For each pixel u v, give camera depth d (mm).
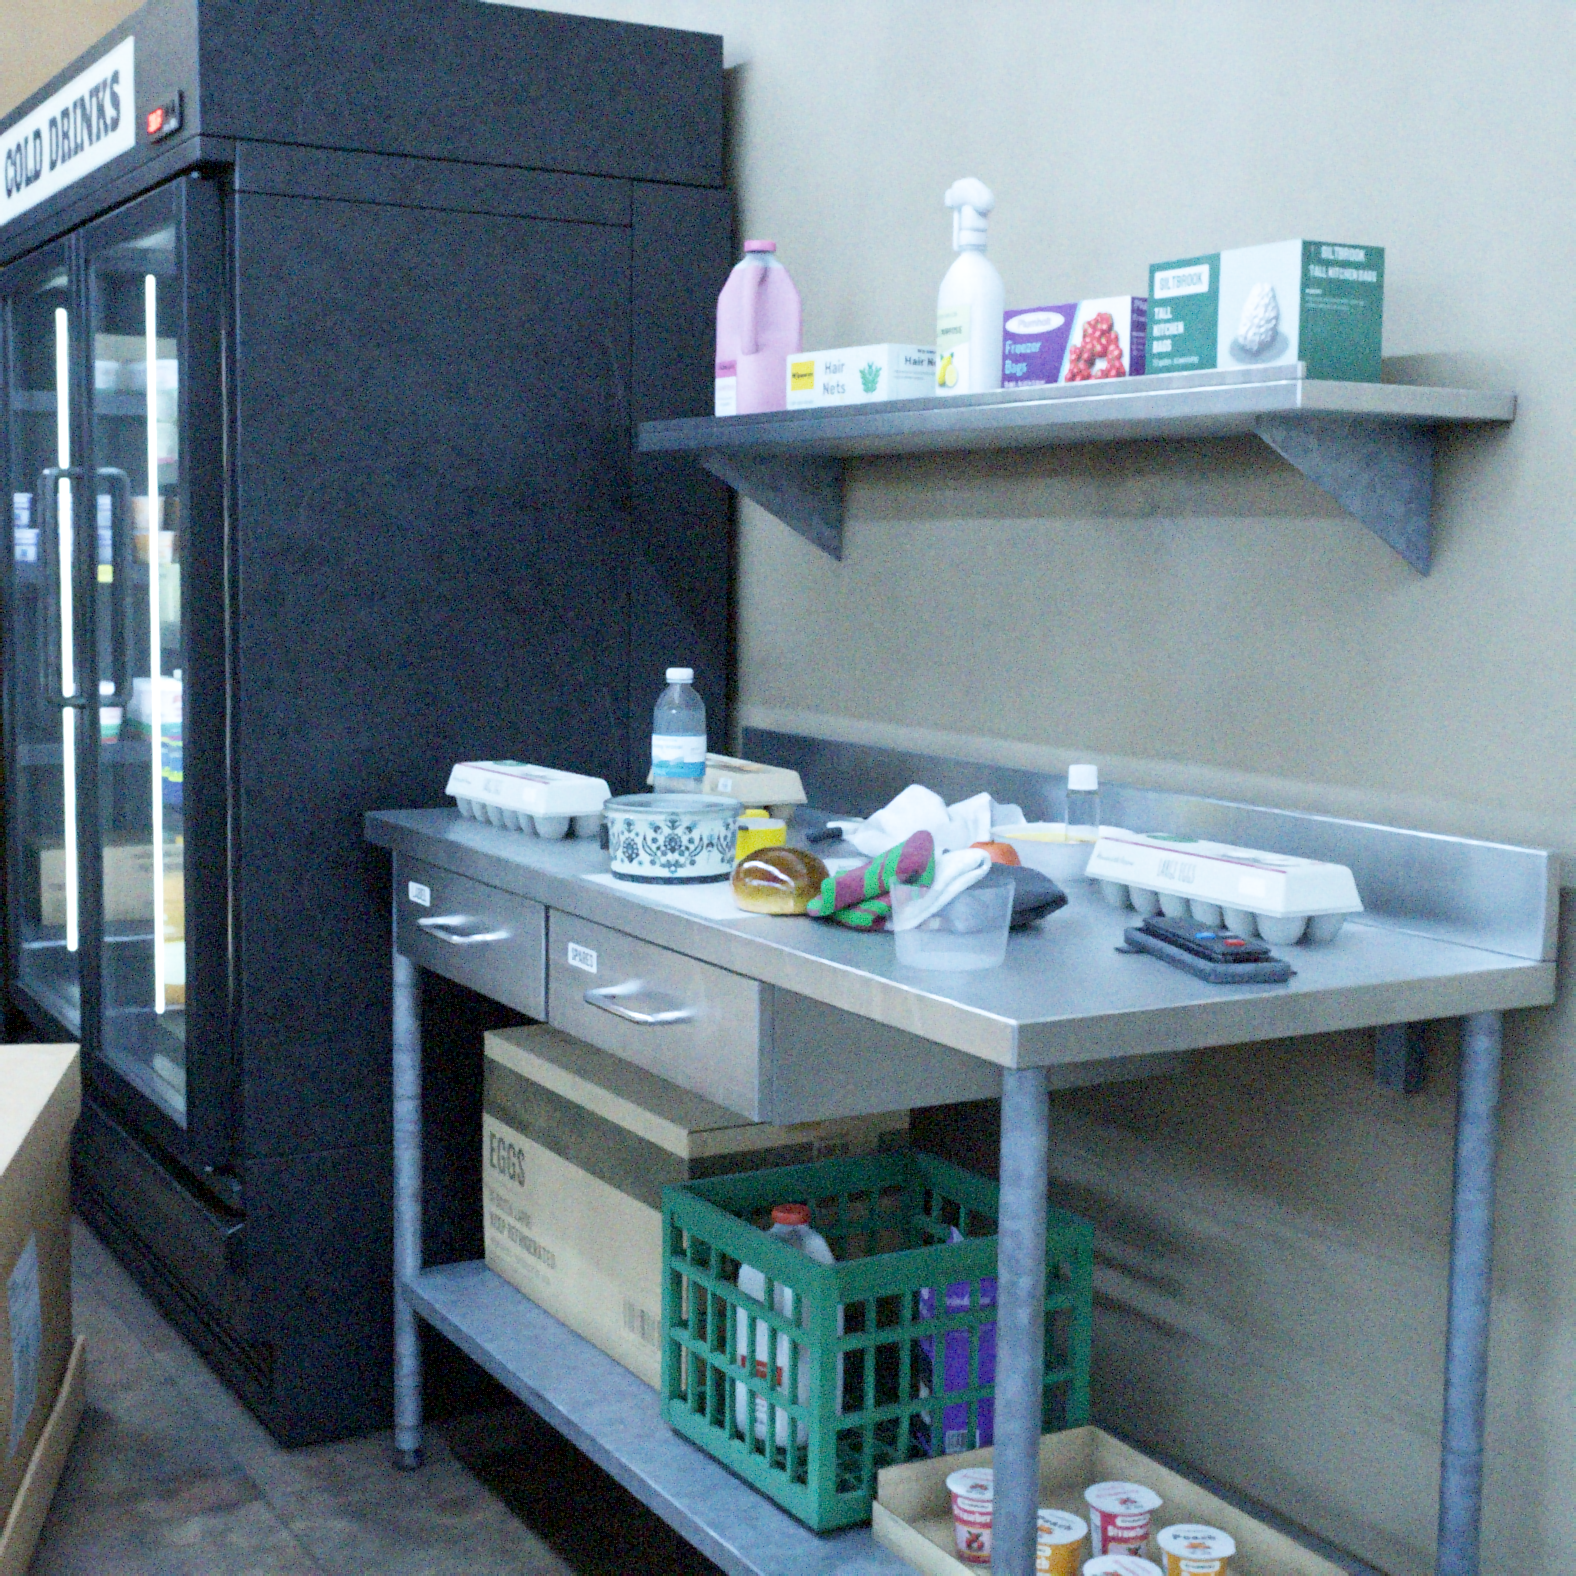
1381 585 2236
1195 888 2168
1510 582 2092
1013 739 2789
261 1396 3235
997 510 2801
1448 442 2152
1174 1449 2567
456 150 3098
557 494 3219
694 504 3328
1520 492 2078
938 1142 2970
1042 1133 1792
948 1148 2949
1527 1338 2108
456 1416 3274
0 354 4063
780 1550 2242
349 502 3069
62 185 3606
